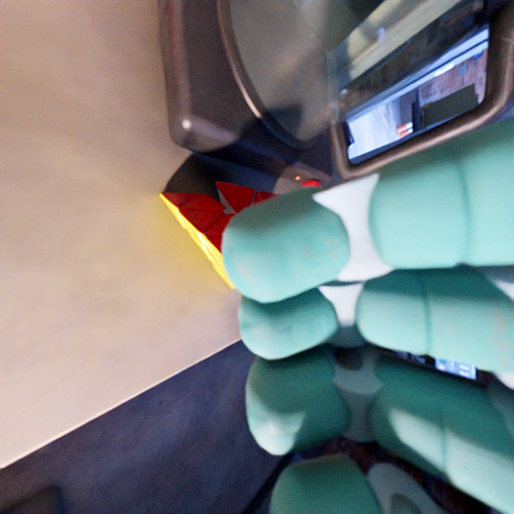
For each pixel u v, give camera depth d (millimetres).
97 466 717
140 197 108
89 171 93
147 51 111
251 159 140
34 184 80
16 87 77
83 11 92
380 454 1845
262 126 132
